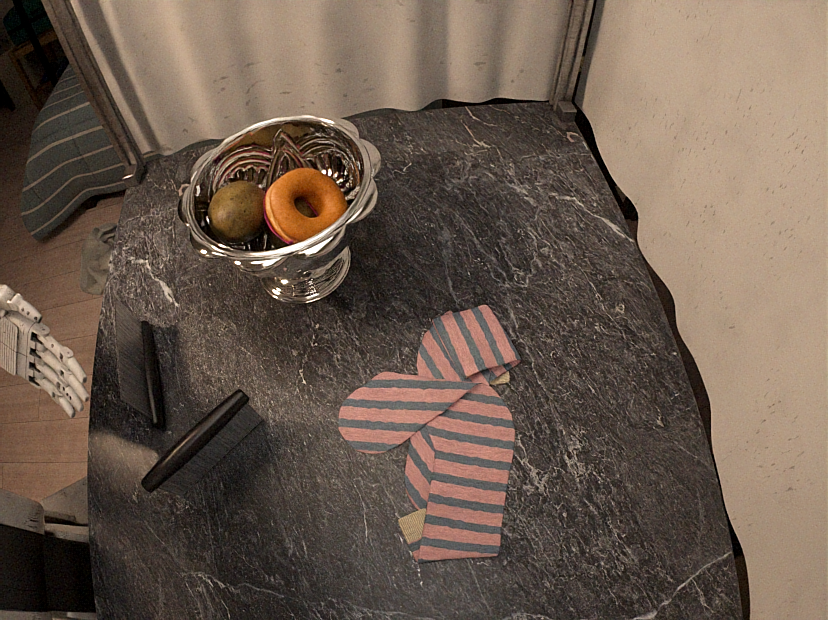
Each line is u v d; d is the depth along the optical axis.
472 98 0.829
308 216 0.587
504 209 0.714
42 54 1.606
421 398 0.572
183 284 0.663
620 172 0.719
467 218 0.707
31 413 1.293
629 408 0.564
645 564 0.467
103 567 0.463
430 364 0.598
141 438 0.552
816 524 0.329
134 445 0.547
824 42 0.257
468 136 0.792
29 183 1.400
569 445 0.545
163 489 0.472
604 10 0.641
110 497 0.511
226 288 0.658
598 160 1.433
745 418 0.464
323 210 0.578
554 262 0.668
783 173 0.363
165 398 0.579
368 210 0.503
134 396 0.513
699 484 0.509
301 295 0.640
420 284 0.655
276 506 0.517
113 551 0.475
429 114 0.821
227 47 0.659
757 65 0.354
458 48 0.740
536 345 0.609
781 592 0.364
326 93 0.770
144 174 0.780
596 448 0.542
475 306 0.637
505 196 0.727
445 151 0.775
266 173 0.625
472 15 0.677
